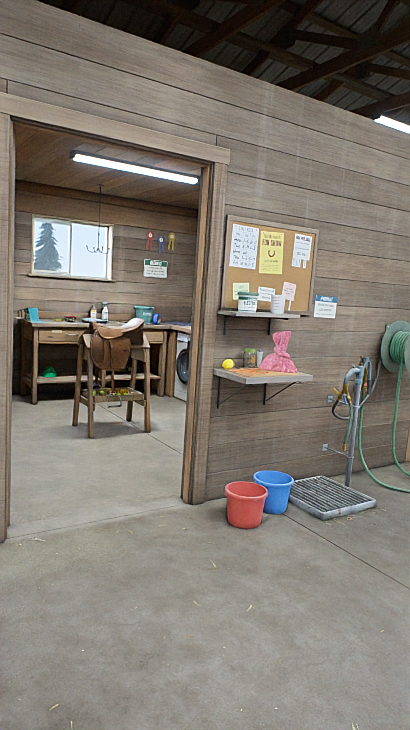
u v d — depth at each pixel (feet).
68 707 5.424
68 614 6.942
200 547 8.992
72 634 6.553
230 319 10.580
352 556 9.028
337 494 11.420
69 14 8.033
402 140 12.509
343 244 11.984
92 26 8.244
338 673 6.176
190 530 9.604
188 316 23.571
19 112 7.808
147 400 15.859
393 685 6.041
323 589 7.942
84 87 8.325
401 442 14.383
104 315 20.894
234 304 10.531
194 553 8.773
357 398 11.764
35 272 20.036
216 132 9.744
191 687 5.808
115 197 20.869
